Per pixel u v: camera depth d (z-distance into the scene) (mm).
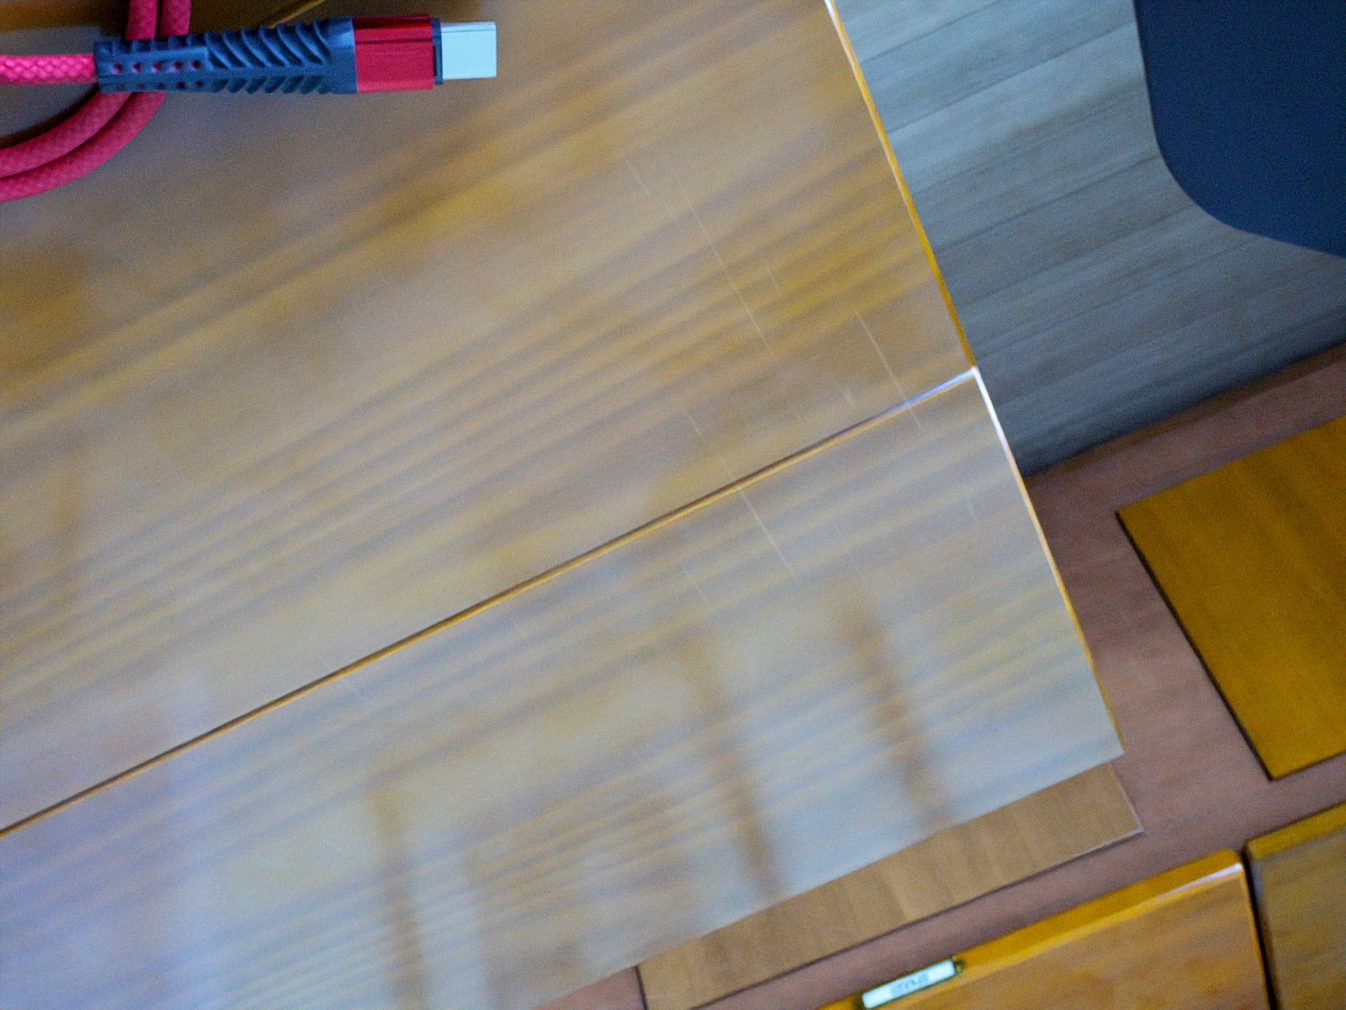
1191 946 1186
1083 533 1376
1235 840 1169
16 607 281
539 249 253
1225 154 80
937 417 300
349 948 383
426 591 302
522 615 313
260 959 378
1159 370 1412
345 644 307
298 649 305
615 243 255
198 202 233
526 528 296
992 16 1119
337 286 249
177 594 288
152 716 309
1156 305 1355
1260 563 1293
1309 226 79
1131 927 1141
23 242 231
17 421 253
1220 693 1243
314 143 231
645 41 231
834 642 341
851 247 266
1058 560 1368
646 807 369
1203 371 1426
